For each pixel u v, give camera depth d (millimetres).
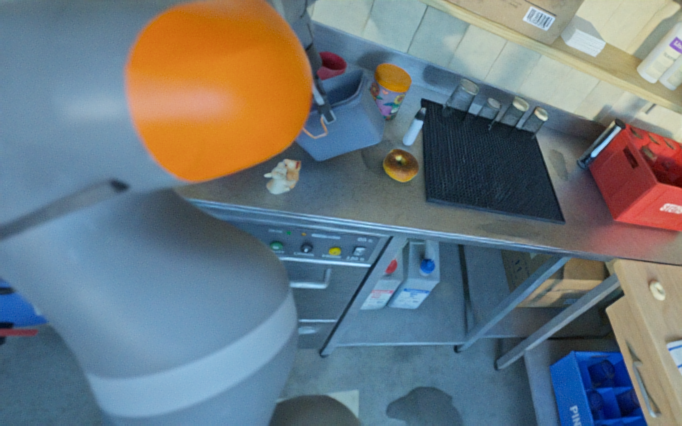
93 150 228
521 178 1264
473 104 1441
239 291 299
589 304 1360
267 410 325
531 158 1385
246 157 278
